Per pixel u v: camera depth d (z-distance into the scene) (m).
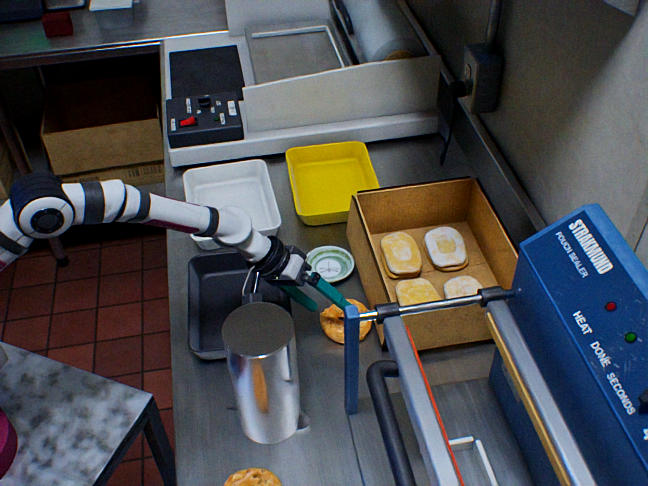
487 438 1.051
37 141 2.833
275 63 1.718
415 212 1.383
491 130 1.483
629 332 0.764
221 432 1.100
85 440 1.154
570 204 1.183
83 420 1.181
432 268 1.332
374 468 1.021
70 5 2.176
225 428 1.105
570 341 0.811
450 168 1.567
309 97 1.547
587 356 0.781
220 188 1.533
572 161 1.154
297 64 1.712
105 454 1.134
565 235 0.879
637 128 0.958
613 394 0.741
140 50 2.066
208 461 1.065
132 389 1.224
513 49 1.315
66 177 2.511
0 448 1.096
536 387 0.833
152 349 2.351
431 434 0.792
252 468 1.025
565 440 0.781
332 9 1.912
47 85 2.766
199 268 1.334
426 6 1.794
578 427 0.822
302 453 1.070
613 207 1.050
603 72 1.022
